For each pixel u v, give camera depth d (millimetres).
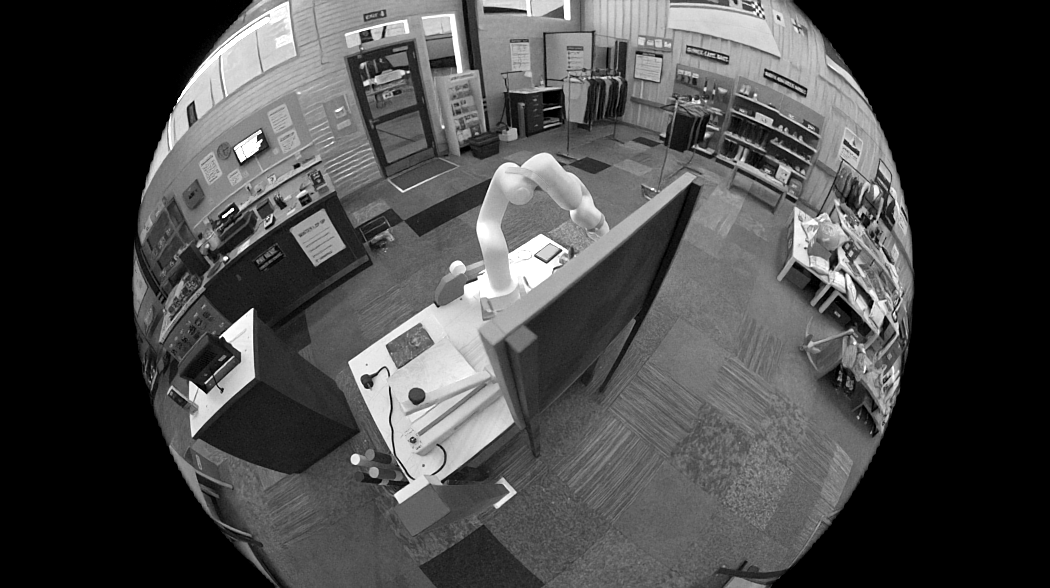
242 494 886
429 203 3289
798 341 1586
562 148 4331
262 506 895
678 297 2042
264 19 638
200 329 1269
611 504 1122
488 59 3872
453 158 4331
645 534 968
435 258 2540
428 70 3366
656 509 1058
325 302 2238
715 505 983
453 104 3910
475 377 660
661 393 1532
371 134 3430
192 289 1191
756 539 710
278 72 1849
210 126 1445
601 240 397
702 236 2565
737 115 3399
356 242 2275
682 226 622
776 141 2913
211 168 1776
